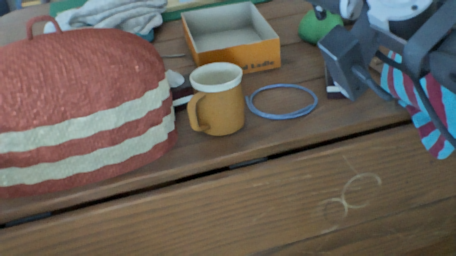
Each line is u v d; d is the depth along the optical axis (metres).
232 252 0.858
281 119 0.861
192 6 1.360
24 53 0.714
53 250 0.755
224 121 0.816
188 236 0.814
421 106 0.807
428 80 0.788
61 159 0.731
